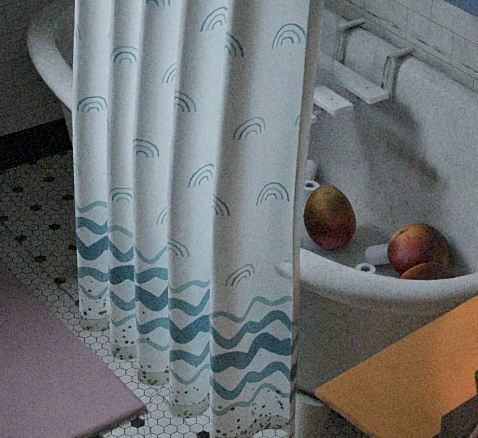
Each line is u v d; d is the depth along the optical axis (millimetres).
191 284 2285
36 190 3443
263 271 2228
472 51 2776
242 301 2211
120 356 2597
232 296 2191
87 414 2681
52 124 3558
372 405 1589
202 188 2194
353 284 2151
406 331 2234
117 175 2365
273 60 2000
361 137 3028
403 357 1667
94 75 2359
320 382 2420
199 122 2119
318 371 2397
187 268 2264
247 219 2126
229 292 2185
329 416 2694
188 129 2121
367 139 3011
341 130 3086
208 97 2106
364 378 1632
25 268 3142
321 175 3163
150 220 2325
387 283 2149
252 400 2369
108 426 2660
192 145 2136
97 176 2471
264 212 2157
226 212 2099
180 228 2219
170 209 2209
